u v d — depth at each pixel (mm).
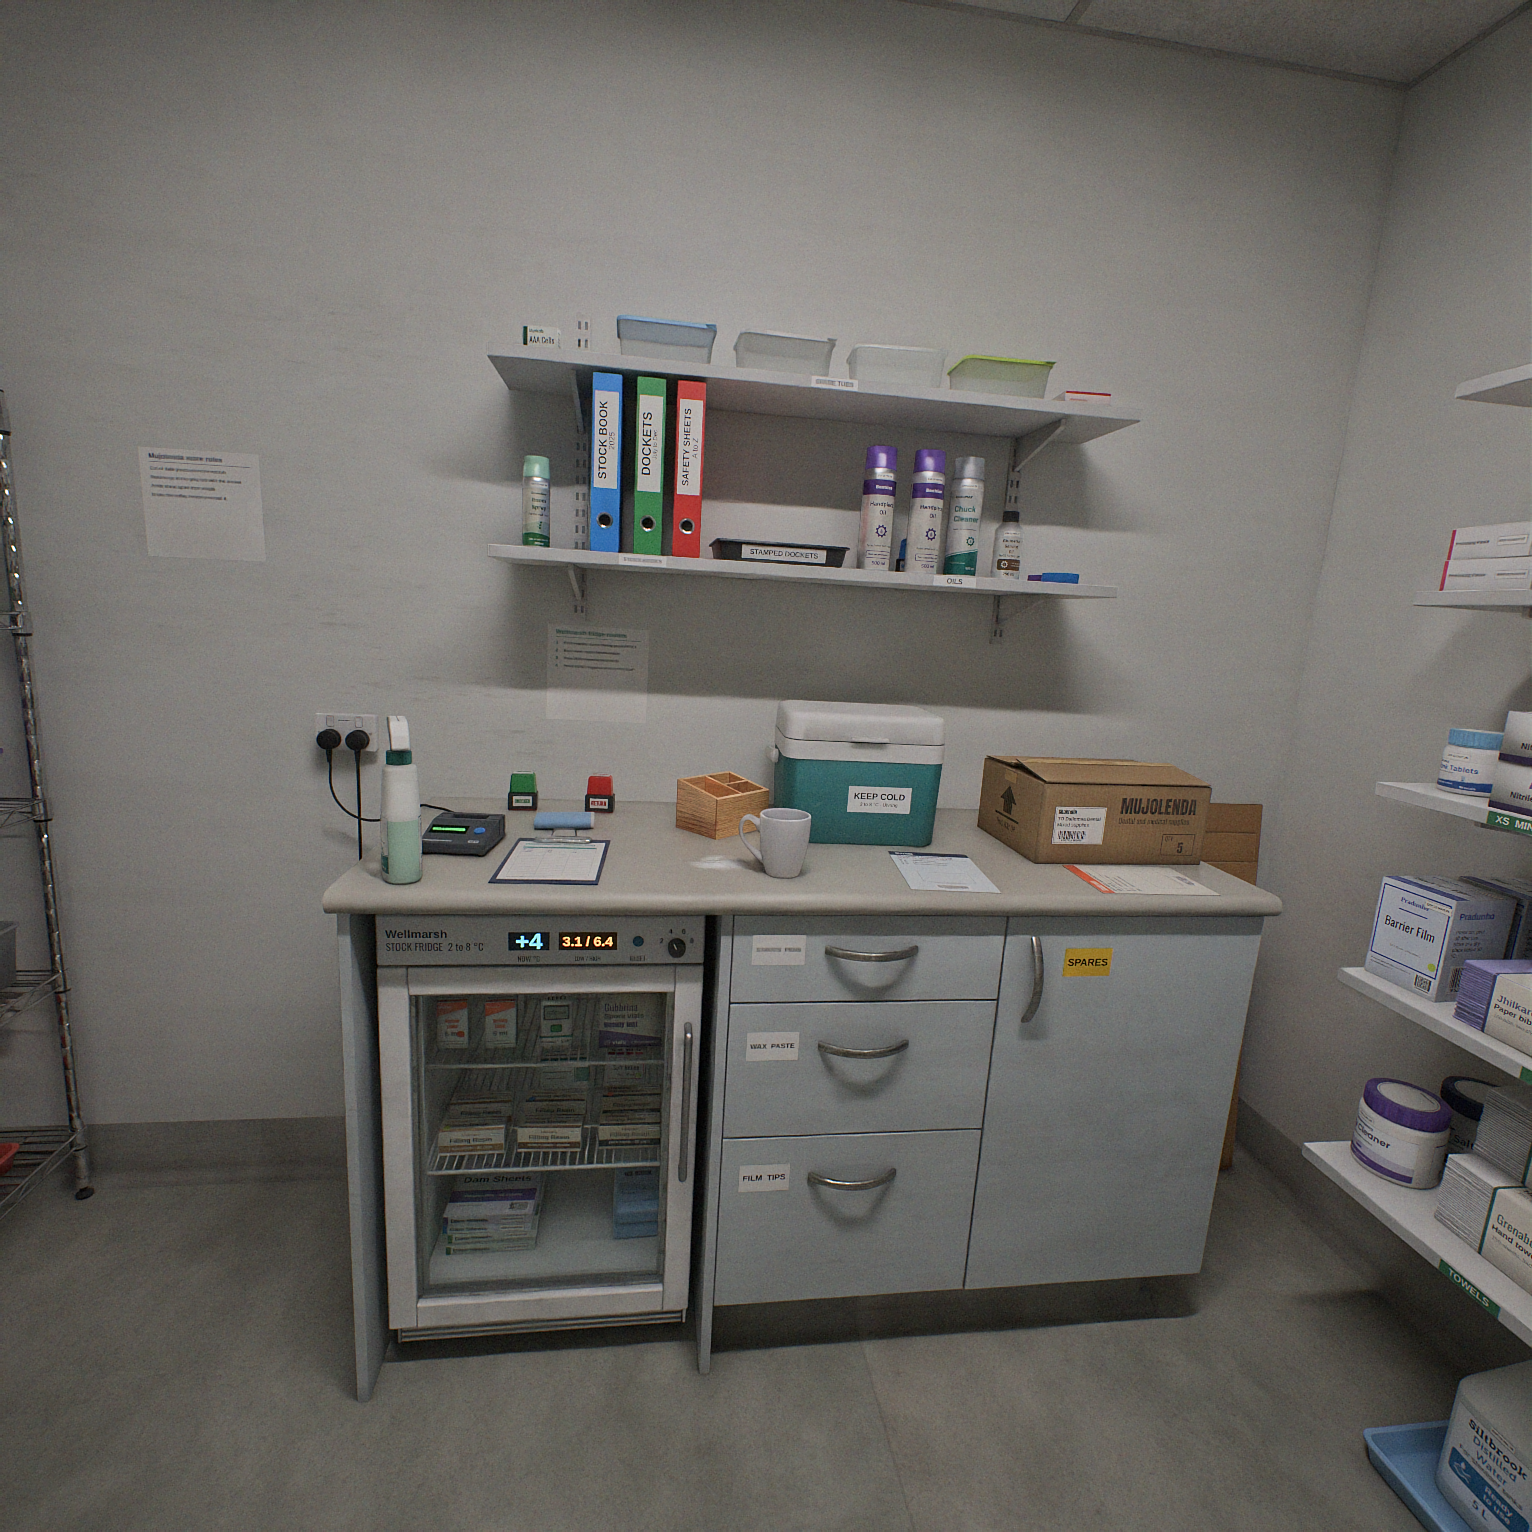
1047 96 1630
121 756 1625
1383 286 1771
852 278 1645
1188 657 1909
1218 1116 1463
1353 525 1829
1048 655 1859
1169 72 1654
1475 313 1570
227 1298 1507
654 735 1767
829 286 1642
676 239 1586
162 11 1405
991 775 1674
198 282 1489
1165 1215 1489
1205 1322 1582
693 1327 1504
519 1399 1350
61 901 1662
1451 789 1236
